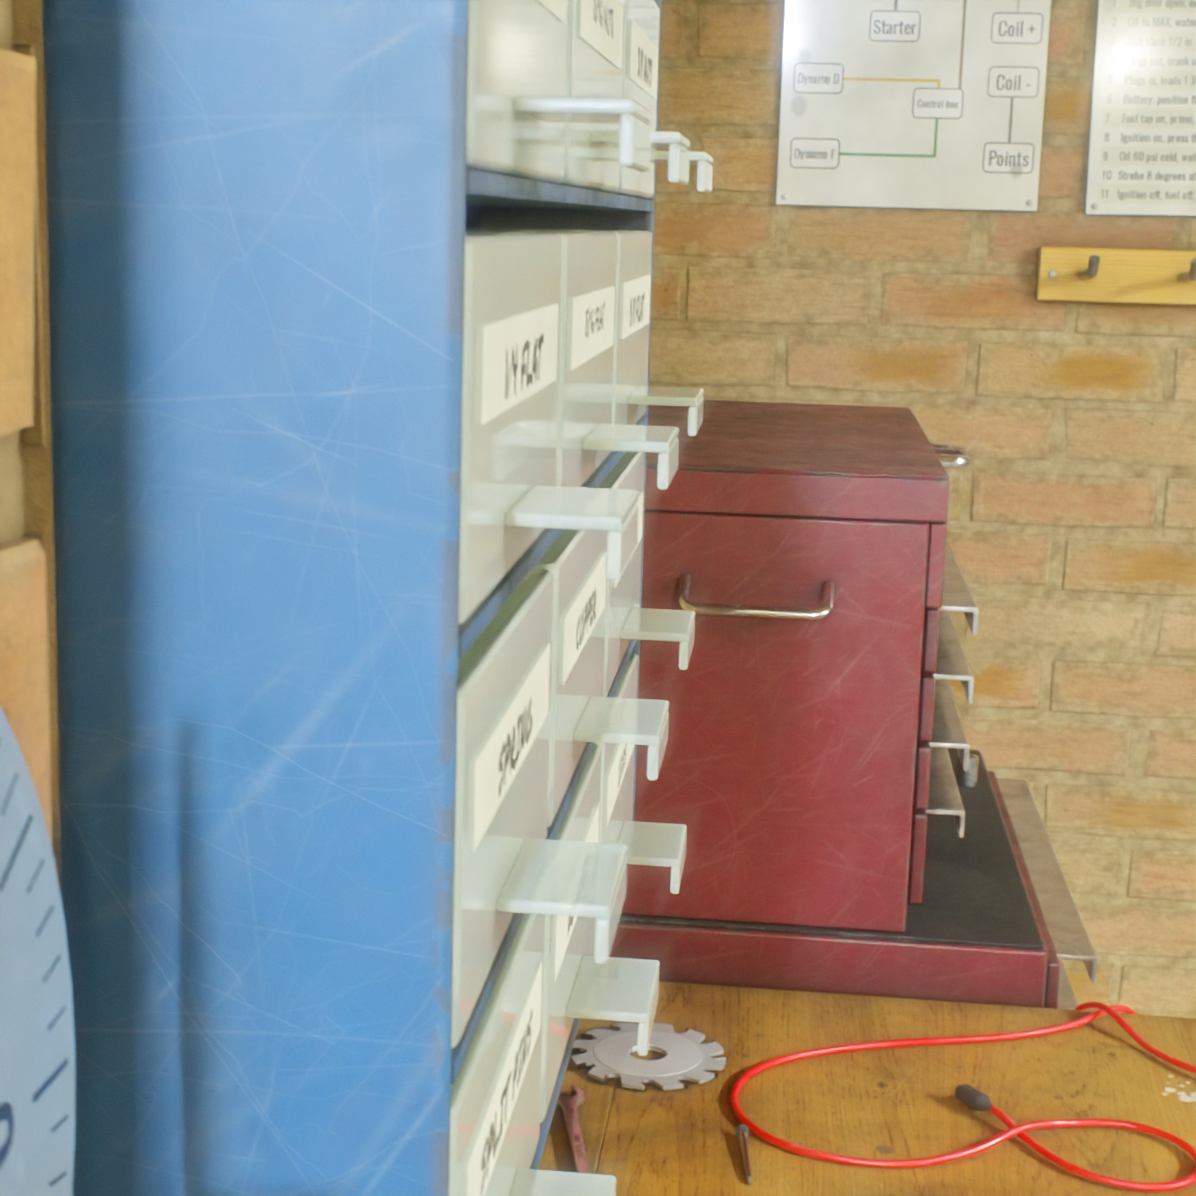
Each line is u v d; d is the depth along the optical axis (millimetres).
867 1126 1464
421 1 334
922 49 2270
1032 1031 1633
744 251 2341
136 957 372
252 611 357
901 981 1713
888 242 2320
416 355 345
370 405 348
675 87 2315
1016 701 2399
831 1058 1582
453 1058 377
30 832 293
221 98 341
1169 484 2332
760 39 2295
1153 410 2320
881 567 1661
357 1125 373
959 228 2308
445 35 335
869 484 1649
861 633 1673
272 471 352
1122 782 2403
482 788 390
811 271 2336
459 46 335
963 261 2314
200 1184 378
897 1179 1384
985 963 1701
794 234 2331
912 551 1655
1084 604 2369
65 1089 312
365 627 355
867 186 2304
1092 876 2428
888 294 2330
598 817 643
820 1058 1582
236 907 367
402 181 340
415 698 356
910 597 1662
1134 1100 1520
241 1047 372
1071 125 2272
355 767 360
